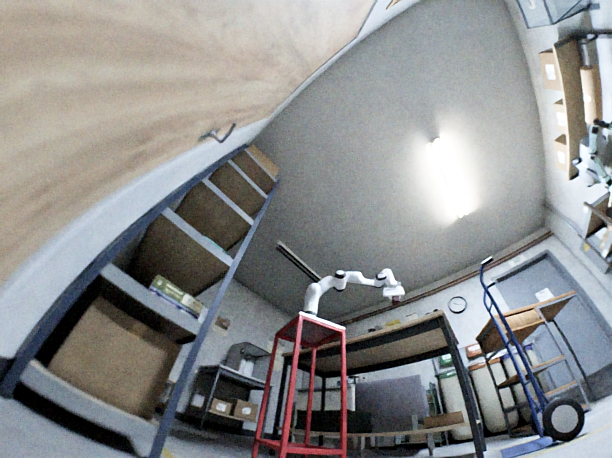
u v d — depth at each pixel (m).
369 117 1.876
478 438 0.545
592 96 0.569
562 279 1.773
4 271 0.146
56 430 0.211
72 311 0.560
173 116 0.386
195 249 0.996
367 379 2.995
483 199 2.245
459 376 0.799
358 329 3.831
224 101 0.566
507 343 0.937
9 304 0.164
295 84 1.241
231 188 1.586
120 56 0.148
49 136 0.134
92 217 0.342
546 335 1.616
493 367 1.628
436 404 2.027
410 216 2.571
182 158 0.642
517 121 1.553
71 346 0.387
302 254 3.240
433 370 2.412
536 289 2.028
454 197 2.228
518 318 1.195
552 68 0.773
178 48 0.219
